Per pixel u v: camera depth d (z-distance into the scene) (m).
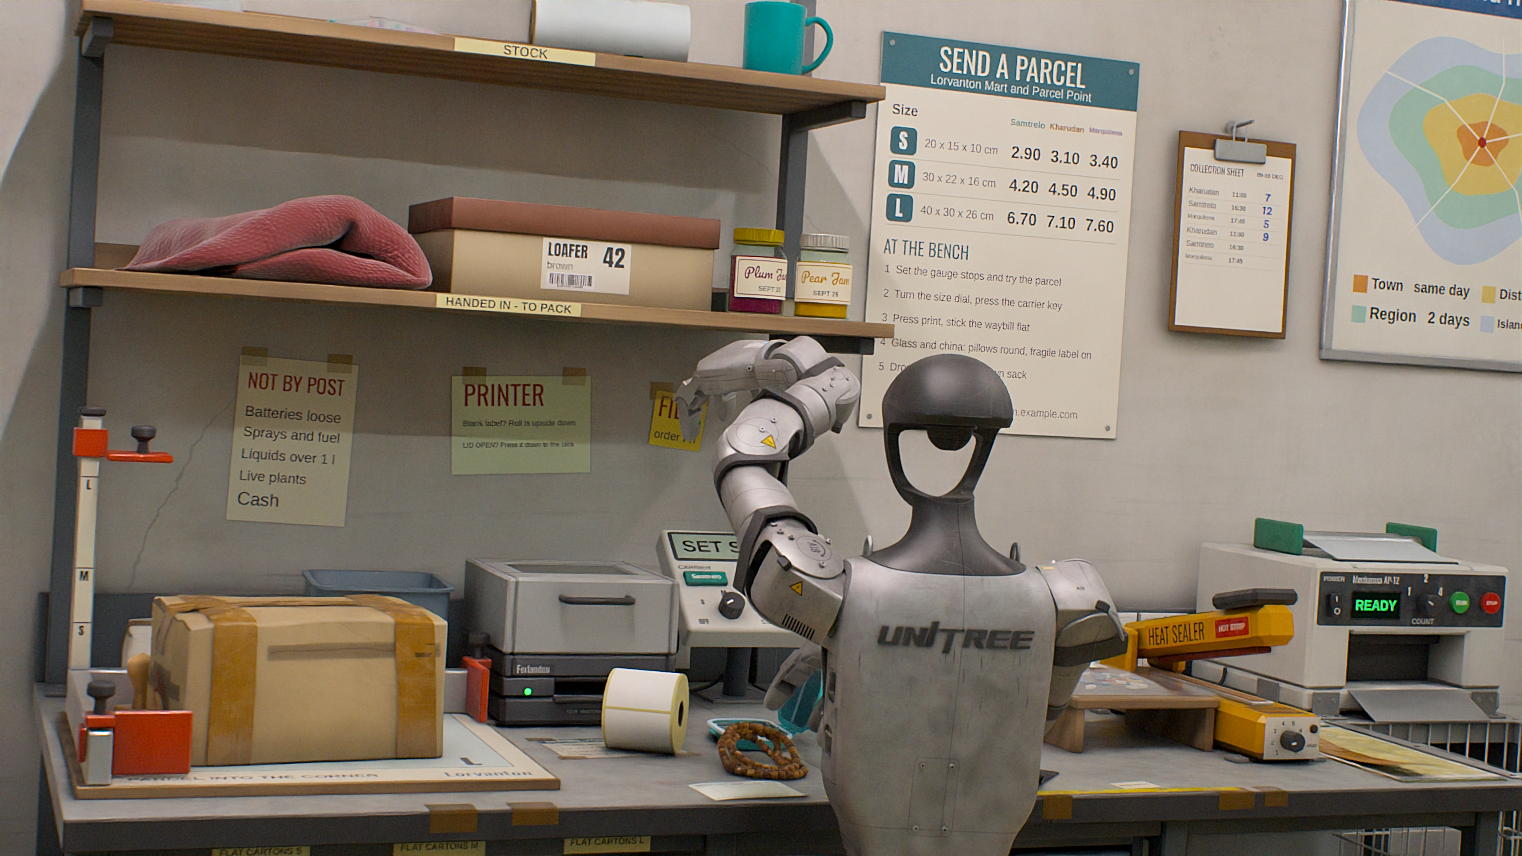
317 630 2.091
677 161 2.834
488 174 2.740
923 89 2.958
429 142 2.709
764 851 2.170
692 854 2.251
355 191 2.678
